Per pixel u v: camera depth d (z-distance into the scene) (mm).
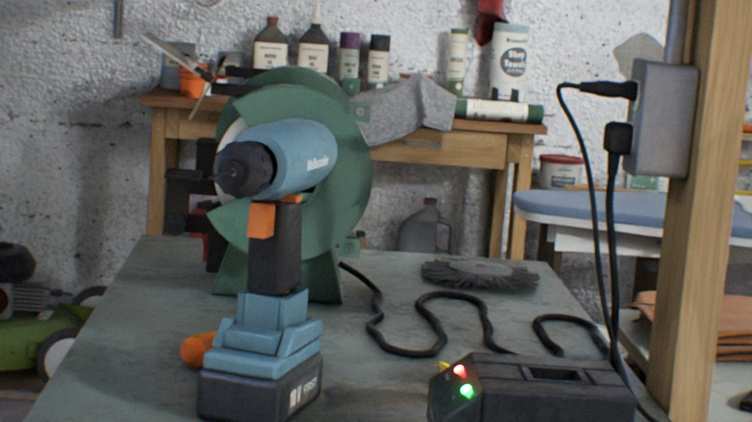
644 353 1714
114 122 4494
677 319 1274
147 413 1156
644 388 1345
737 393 1572
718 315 1272
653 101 1255
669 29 1268
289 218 1152
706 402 1285
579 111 4551
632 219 2137
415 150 3966
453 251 4464
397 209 4571
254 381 1129
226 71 1735
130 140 4497
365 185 1475
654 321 1354
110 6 4429
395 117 3934
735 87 1238
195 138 3953
